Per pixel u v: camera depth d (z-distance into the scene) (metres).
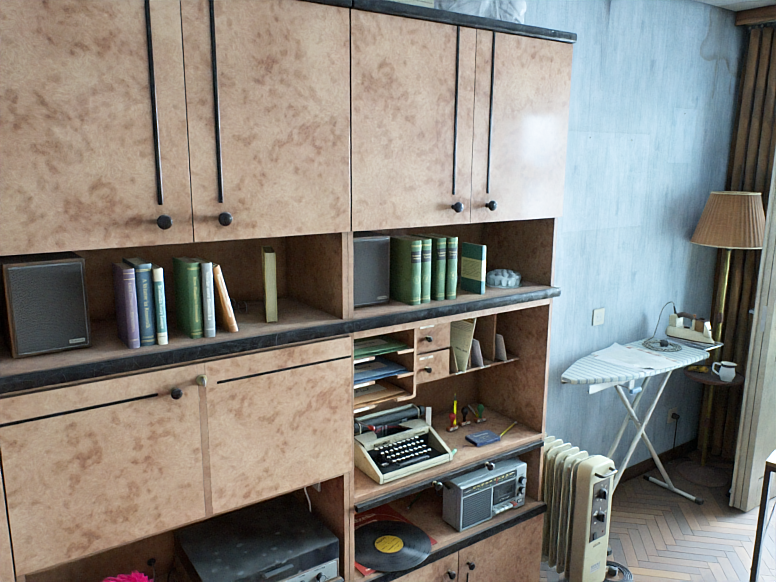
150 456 1.578
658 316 3.536
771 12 3.303
